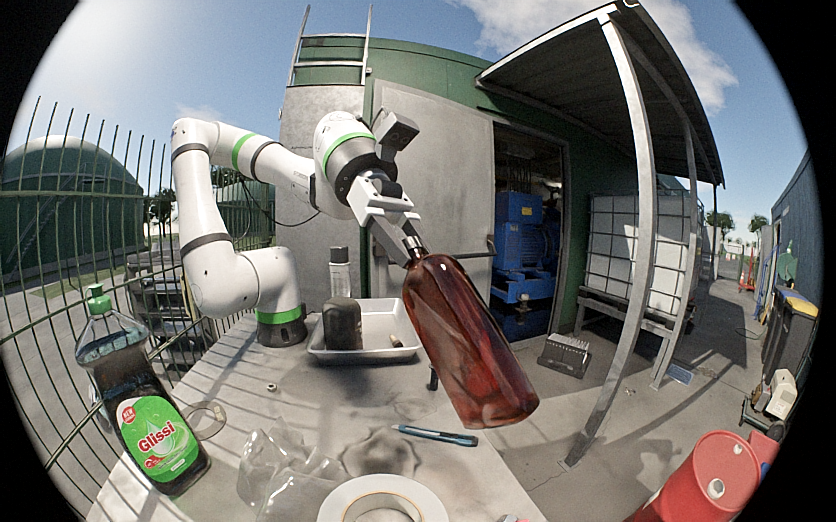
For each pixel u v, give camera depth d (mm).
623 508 338
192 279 340
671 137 1185
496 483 202
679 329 921
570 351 1534
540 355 1784
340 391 403
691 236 851
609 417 968
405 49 1405
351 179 308
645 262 564
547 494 615
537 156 3949
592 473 631
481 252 1692
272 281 492
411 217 304
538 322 2661
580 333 2231
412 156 1320
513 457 901
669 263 1126
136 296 1078
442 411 357
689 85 400
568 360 1543
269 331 533
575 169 1959
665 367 979
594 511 413
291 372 443
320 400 370
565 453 830
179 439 140
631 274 1518
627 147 2182
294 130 1158
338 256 688
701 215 1022
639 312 581
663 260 1185
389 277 1364
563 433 979
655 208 527
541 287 3248
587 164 1998
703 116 513
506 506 164
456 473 228
